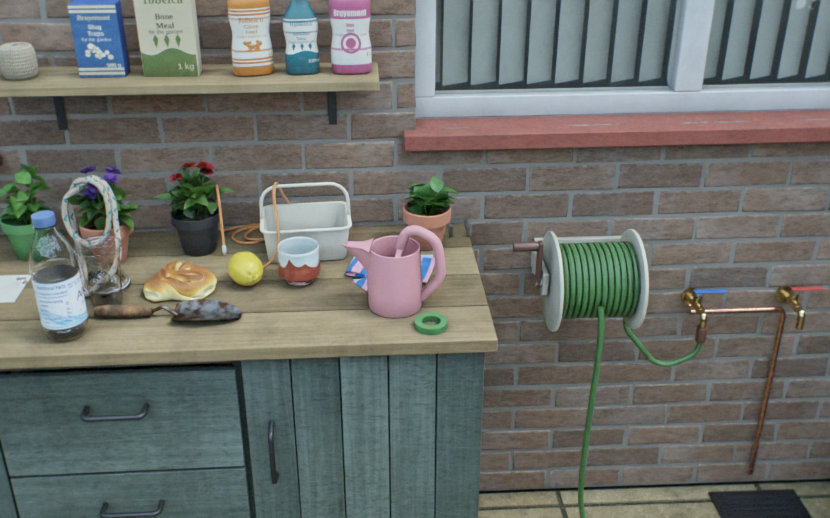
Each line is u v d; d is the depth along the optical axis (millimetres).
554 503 2679
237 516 2000
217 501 1978
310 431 1909
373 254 1843
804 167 2306
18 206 2025
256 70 1994
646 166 2280
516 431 2632
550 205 2314
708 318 2495
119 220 2140
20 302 1948
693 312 2452
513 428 2628
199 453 1918
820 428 2688
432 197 2133
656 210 2340
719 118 2270
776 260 2426
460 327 1850
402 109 2179
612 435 2658
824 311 2508
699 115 2293
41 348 1784
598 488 2780
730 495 2704
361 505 2008
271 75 2010
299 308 1921
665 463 2719
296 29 1962
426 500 2012
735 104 2315
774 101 2317
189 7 1935
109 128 2156
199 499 1973
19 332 1838
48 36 2052
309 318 1884
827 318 2517
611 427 2647
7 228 2069
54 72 2033
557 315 2156
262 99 2144
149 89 1946
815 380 2609
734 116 2284
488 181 2273
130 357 1776
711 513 2644
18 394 1825
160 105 2137
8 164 2182
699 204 2337
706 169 2297
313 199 2270
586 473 2717
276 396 1865
